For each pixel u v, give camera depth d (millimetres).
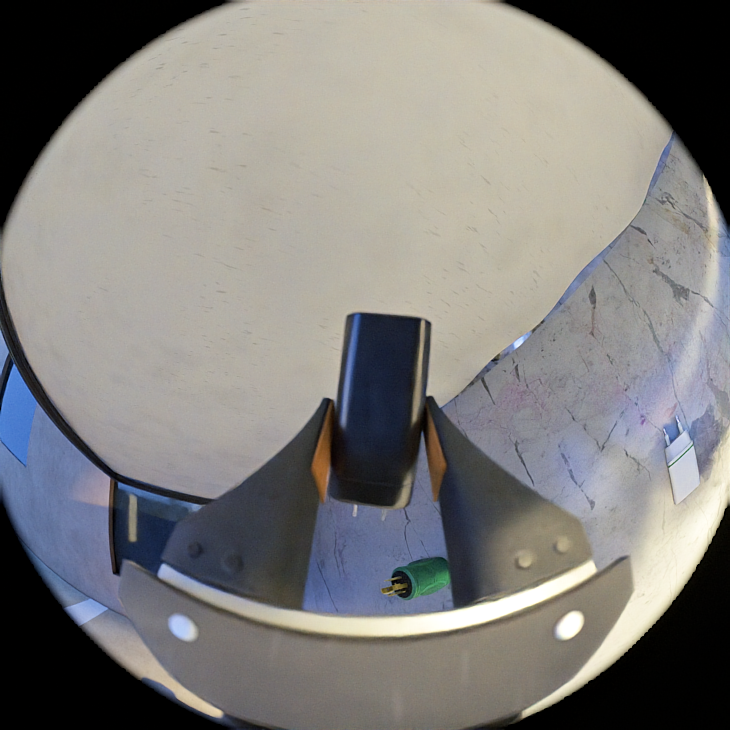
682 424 85
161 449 445
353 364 90
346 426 89
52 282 101
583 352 214
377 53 66
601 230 168
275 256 183
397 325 89
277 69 67
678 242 79
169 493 757
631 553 85
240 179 125
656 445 111
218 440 402
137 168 86
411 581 250
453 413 375
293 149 117
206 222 146
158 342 216
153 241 141
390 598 354
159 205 120
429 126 115
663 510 73
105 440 402
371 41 56
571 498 184
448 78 81
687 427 77
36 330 124
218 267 177
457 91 89
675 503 57
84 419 321
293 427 400
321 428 87
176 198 121
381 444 86
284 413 363
